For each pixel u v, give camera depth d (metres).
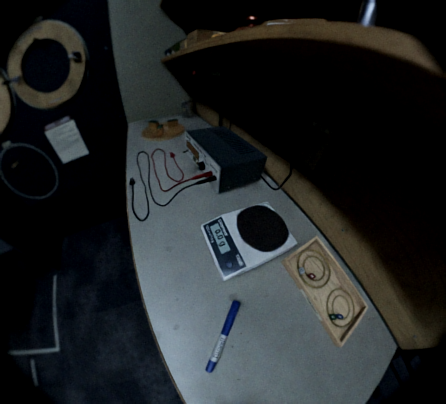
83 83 0.451
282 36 0.088
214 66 0.520
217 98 0.605
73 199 0.840
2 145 0.325
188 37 0.297
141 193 0.388
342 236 0.292
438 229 0.095
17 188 0.522
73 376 0.371
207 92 0.666
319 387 0.123
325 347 0.173
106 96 0.569
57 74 0.338
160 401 0.426
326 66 0.139
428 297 0.099
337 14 0.102
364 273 0.243
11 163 0.418
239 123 0.534
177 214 0.354
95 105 0.569
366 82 0.116
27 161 0.492
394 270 0.174
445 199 0.081
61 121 0.508
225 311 0.226
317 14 0.128
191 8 0.335
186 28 0.471
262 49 0.158
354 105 0.181
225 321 0.208
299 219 0.375
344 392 0.103
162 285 0.245
